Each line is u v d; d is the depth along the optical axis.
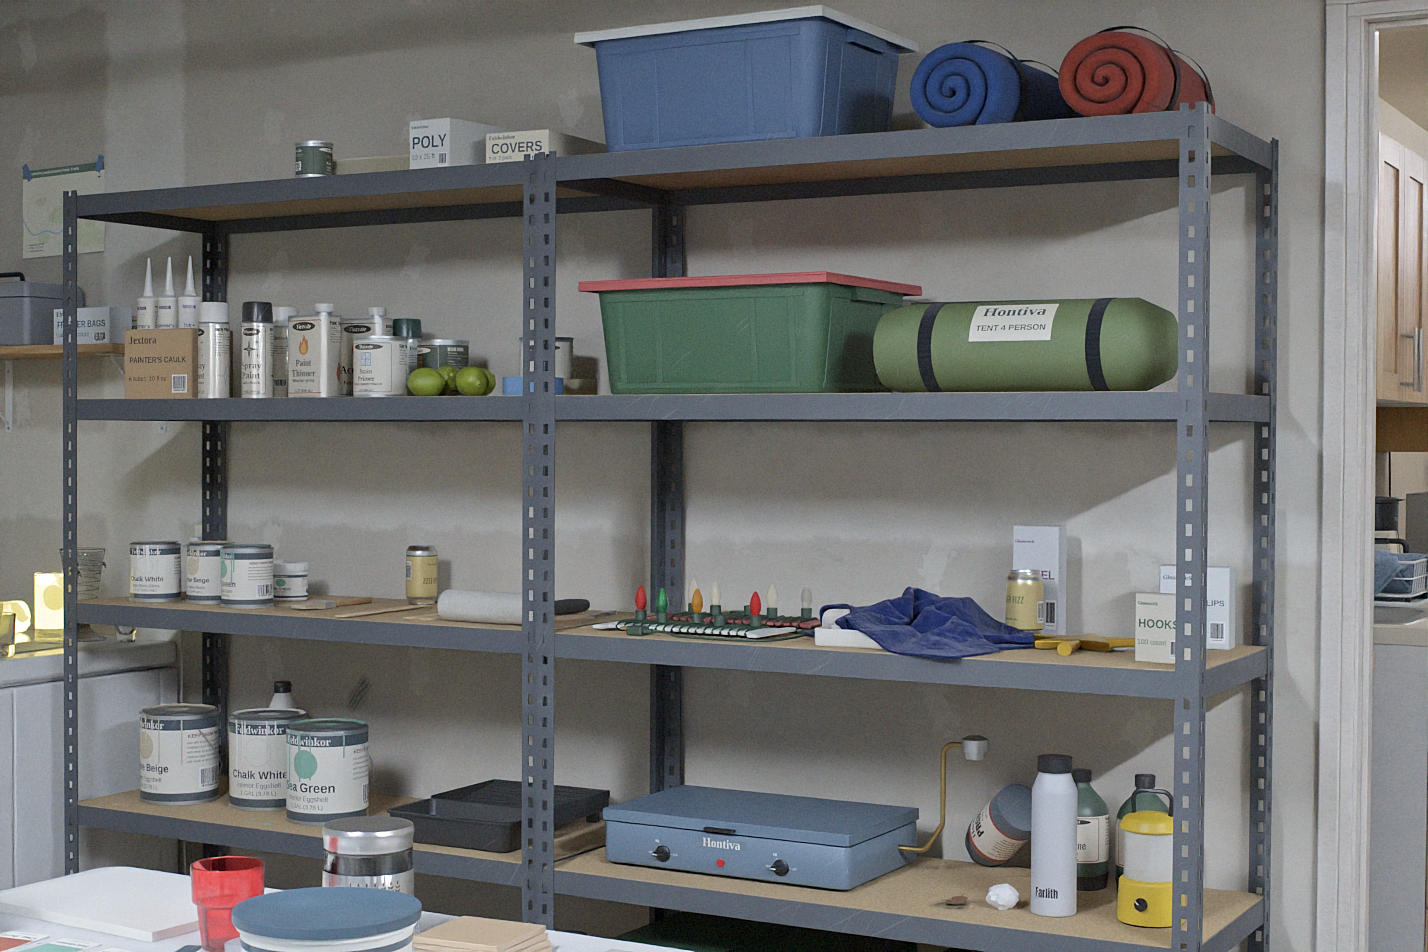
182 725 4.326
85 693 4.474
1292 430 3.523
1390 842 4.552
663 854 3.676
